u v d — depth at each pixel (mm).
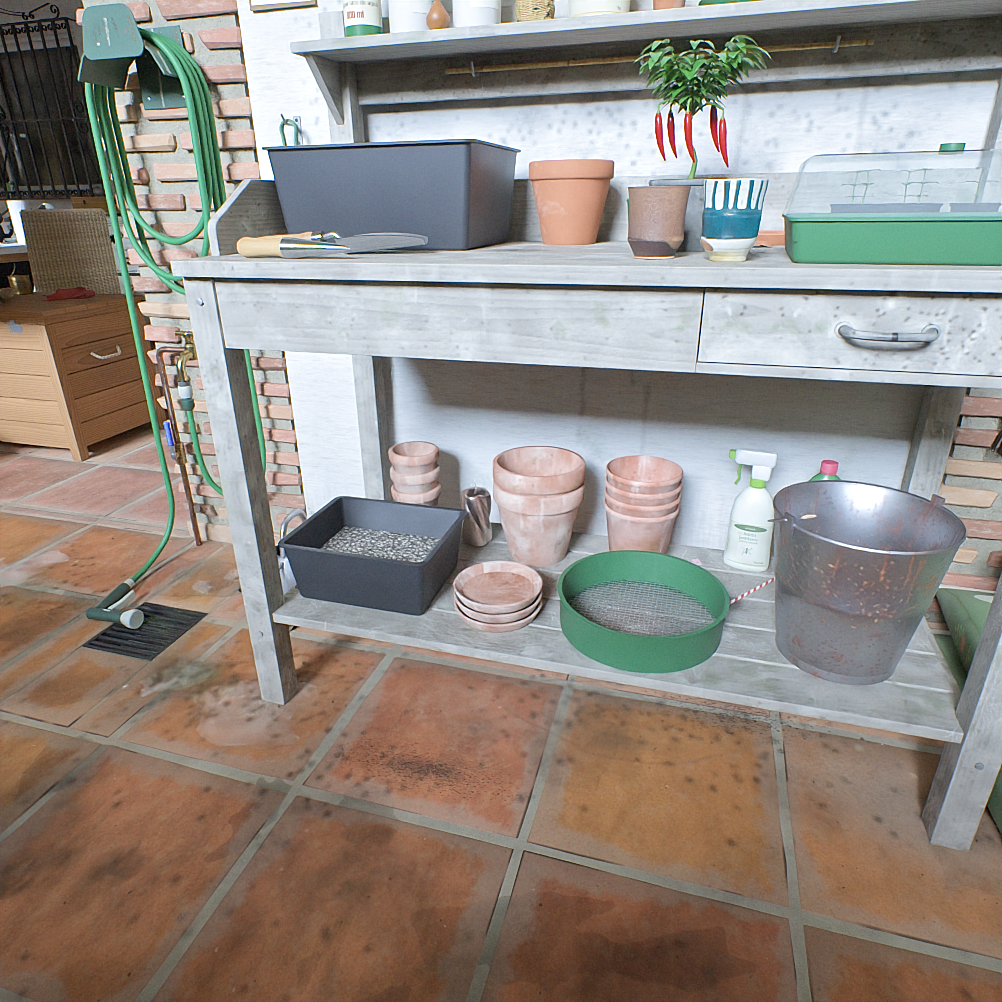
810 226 838
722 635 1250
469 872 1060
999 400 1351
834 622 1069
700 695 1123
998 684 960
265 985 910
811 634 1108
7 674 1524
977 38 1120
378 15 1290
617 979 911
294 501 1964
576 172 1203
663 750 1289
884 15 1086
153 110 1626
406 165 1132
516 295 951
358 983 911
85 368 2766
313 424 1840
